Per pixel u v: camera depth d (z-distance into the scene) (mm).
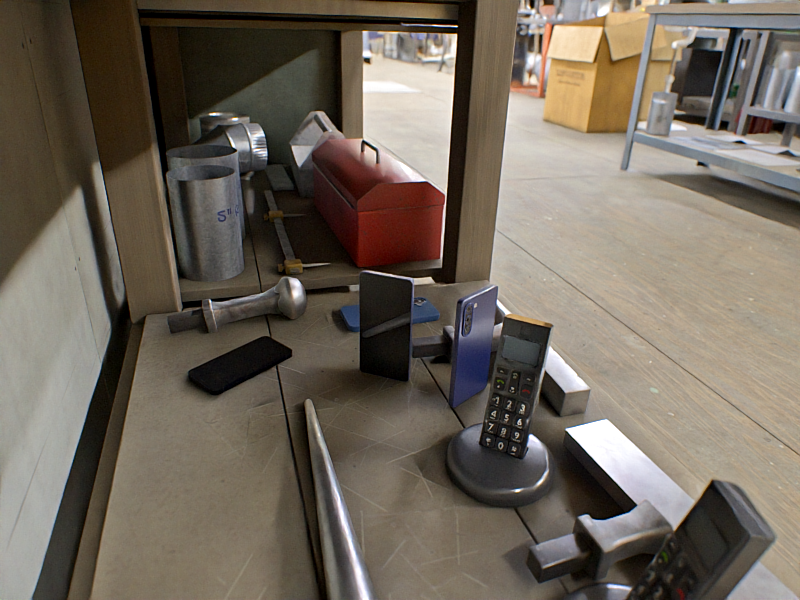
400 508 606
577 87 4186
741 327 1454
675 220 2277
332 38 1984
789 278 1765
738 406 1141
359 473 652
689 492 639
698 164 3256
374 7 960
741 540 367
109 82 816
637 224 2211
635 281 1702
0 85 596
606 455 645
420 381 824
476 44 954
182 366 839
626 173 3011
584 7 6142
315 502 610
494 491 607
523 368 627
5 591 482
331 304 1039
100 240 989
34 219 663
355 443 698
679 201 2541
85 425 779
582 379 842
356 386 808
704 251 1960
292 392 790
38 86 726
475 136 1025
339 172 1304
